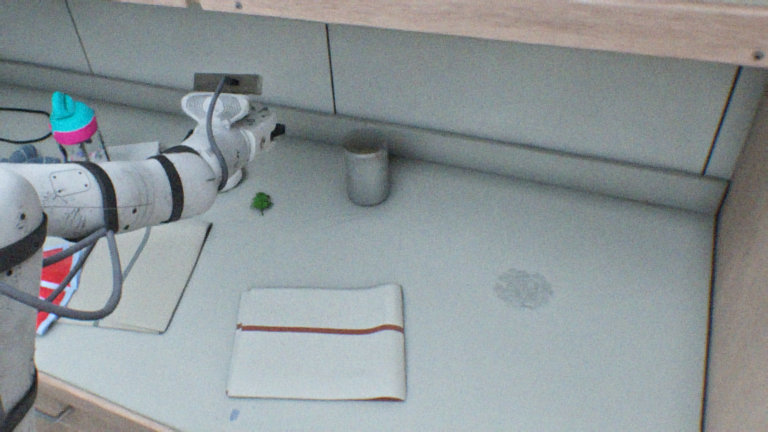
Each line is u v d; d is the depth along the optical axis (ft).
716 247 3.092
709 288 2.950
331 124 4.001
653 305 2.929
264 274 3.408
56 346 3.270
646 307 2.927
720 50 1.729
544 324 2.943
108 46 4.553
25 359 1.609
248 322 3.166
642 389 2.657
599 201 3.425
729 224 2.914
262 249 3.540
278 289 3.288
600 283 3.056
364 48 3.616
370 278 3.283
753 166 2.699
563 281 3.096
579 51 3.089
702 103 2.984
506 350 2.877
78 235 1.962
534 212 3.438
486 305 3.063
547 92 3.291
